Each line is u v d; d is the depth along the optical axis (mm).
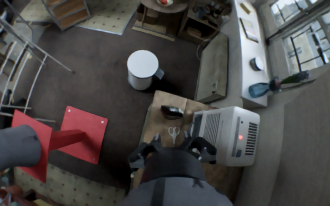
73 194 905
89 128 1117
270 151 447
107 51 1330
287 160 316
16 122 371
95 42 1309
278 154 400
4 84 830
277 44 568
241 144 282
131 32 1455
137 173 436
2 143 204
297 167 237
